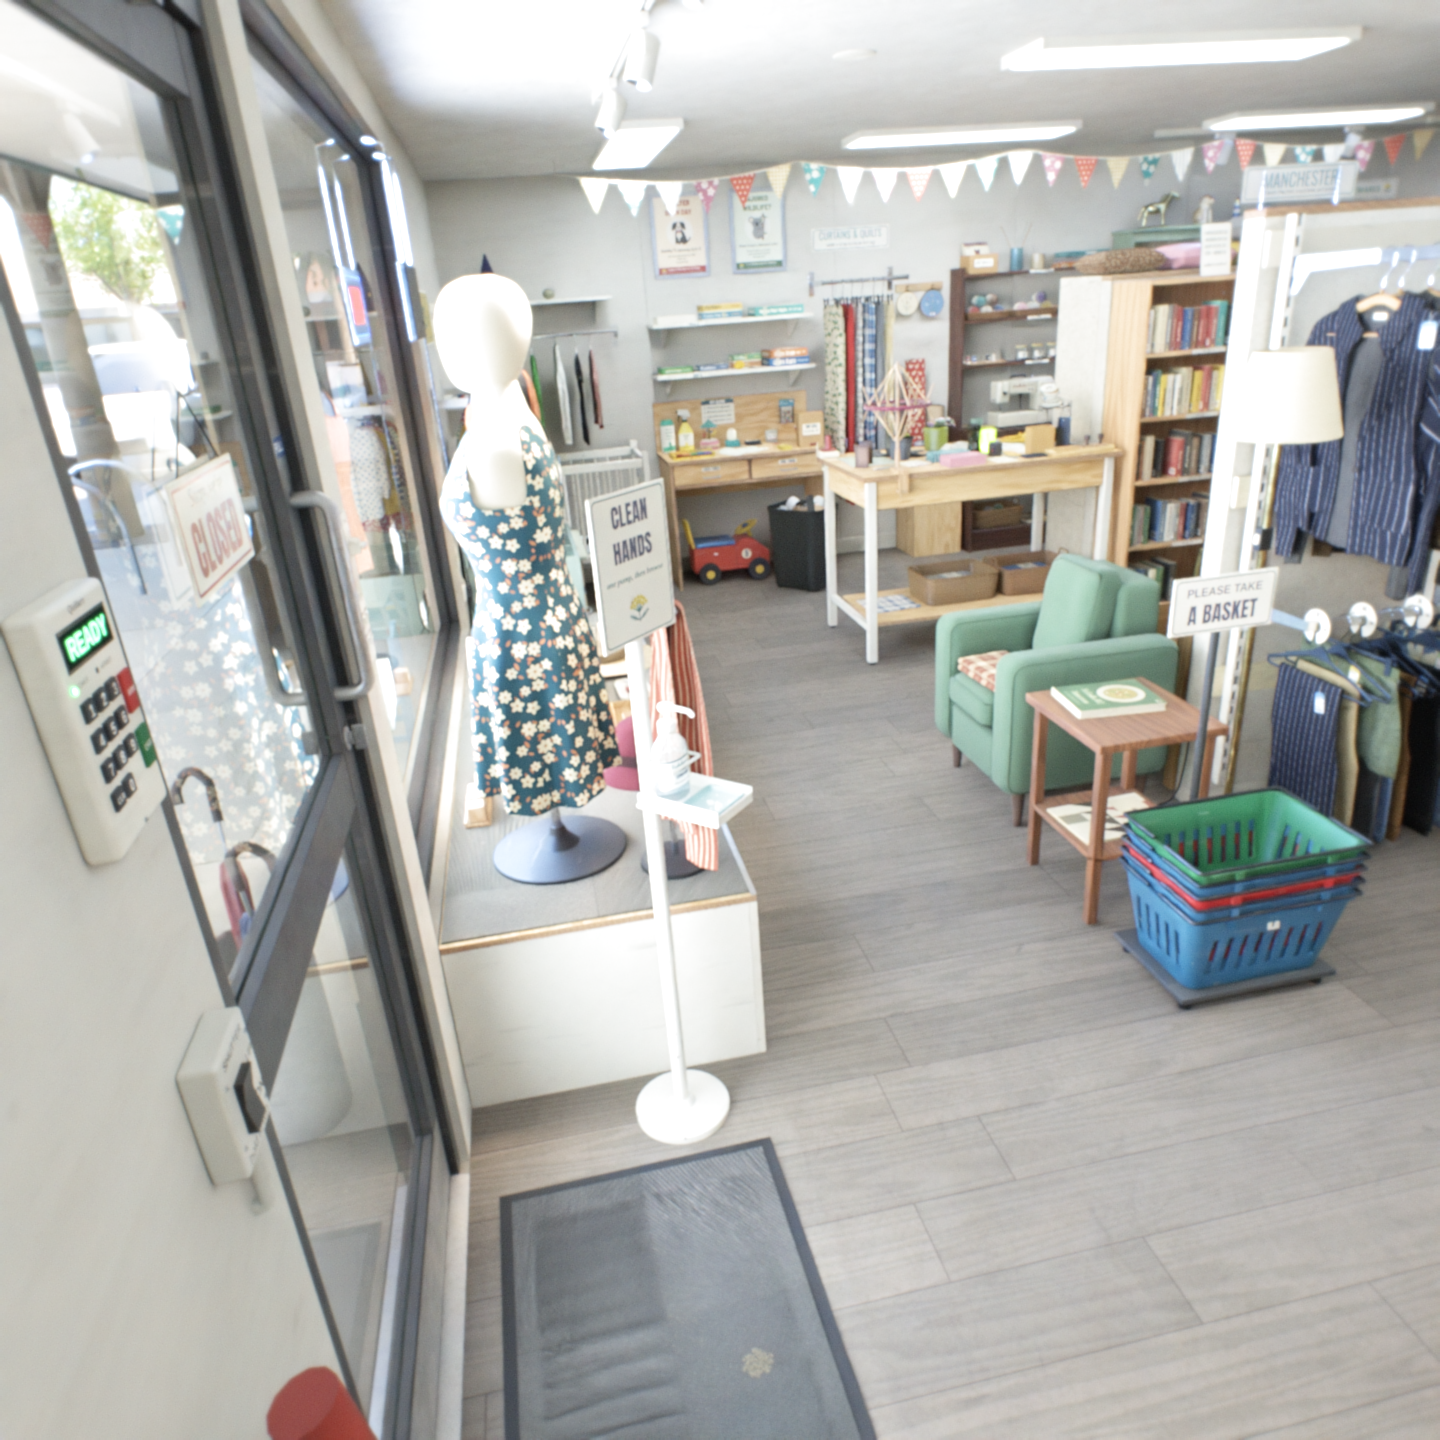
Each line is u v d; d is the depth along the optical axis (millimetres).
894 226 6241
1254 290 2754
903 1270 1862
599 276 6017
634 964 2259
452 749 3117
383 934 1806
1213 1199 1957
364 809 1766
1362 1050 2294
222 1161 783
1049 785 3235
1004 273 6278
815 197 6091
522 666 2112
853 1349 1730
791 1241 1928
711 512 6678
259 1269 867
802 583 6106
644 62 2619
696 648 5267
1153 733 2618
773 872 3175
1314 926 2418
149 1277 669
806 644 5204
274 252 1504
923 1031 2453
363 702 1763
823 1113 2231
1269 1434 1560
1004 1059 2346
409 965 1928
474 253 5842
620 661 3702
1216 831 2602
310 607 1572
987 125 5108
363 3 2447
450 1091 2103
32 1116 560
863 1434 1598
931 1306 1793
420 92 3448
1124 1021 2437
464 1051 2255
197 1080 752
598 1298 1845
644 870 2366
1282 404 2386
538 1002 2246
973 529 6733
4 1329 509
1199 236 6402
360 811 1730
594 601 6246
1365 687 2845
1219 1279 1803
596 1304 1835
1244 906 2324
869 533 4601
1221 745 3245
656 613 1855
